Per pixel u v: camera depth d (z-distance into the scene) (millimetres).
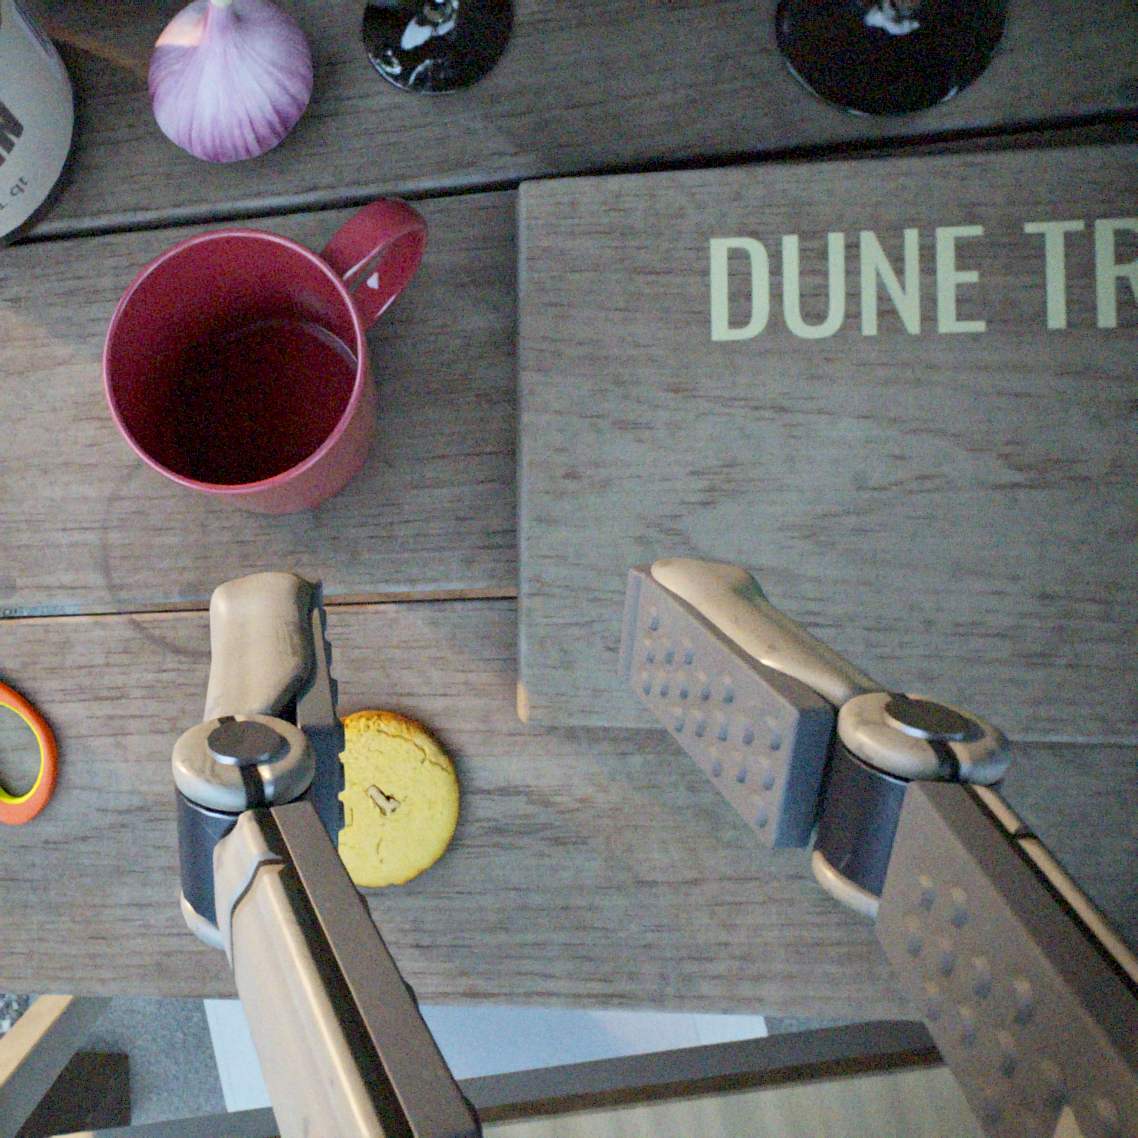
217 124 363
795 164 343
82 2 411
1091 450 323
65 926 396
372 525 381
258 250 306
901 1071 407
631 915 359
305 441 383
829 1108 411
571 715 348
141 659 395
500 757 369
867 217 338
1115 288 324
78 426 404
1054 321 326
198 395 391
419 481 379
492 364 376
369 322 365
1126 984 56
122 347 310
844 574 335
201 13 358
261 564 388
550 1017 933
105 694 397
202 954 386
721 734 98
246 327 390
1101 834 334
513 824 368
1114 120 351
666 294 348
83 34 410
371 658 379
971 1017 65
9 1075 604
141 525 398
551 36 377
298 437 383
